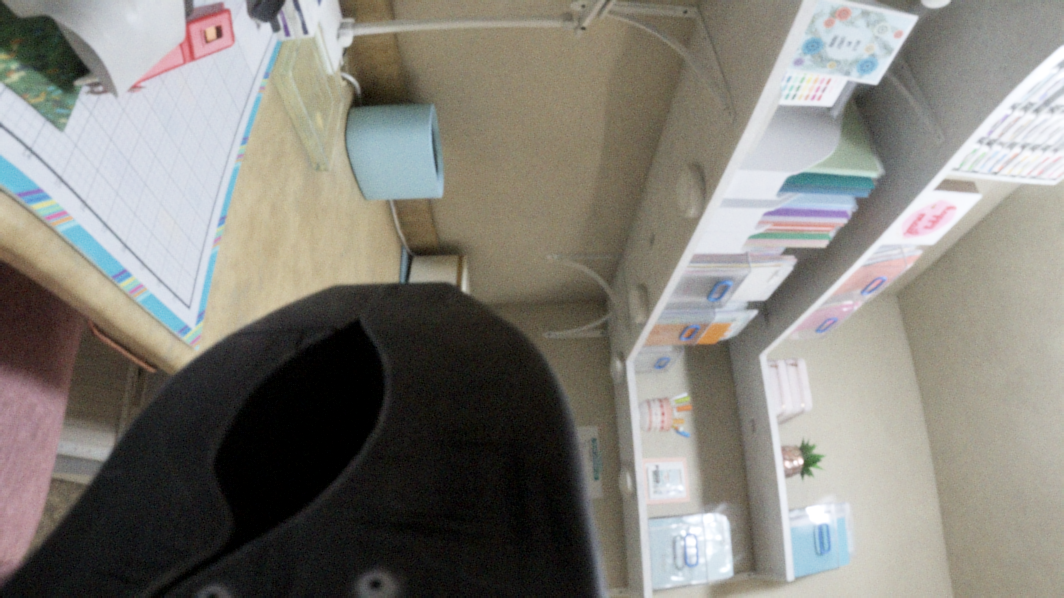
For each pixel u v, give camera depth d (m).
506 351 0.086
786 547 1.352
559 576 0.050
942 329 1.650
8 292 0.477
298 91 0.668
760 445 1.560
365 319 0.100
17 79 0.216
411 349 0.087
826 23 0.557
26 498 0.487
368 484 0.060
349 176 0.931
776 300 1.469
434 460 0.063
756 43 0.652
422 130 0.895
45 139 0.237
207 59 0.415
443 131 1.114
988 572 1.337
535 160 1.212
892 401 1.757
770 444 1.493
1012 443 1.294
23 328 0.496
